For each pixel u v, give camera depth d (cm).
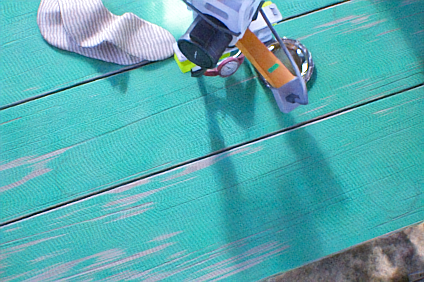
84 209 87.2
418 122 91.4
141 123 91.3
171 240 85.9
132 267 84.7
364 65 94.4
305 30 96.2
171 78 93.6
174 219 86.8
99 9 95.0
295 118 91.6
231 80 93.5
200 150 90.0
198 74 88.0
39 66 94.1
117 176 88.8
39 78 93.5
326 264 158.9
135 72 93.9
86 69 94.0
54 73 93.7
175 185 88.3
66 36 94.9
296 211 87.2
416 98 92.6
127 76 93.7
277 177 88.7
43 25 95.7
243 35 79.8
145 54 93.8
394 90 93.1
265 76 77.5
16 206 87.3
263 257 85.2
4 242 85.7
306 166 89.3
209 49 72.0
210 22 70.7
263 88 93.1
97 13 94.8
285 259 85.1
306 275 158.0
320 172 89.0
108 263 84.8
